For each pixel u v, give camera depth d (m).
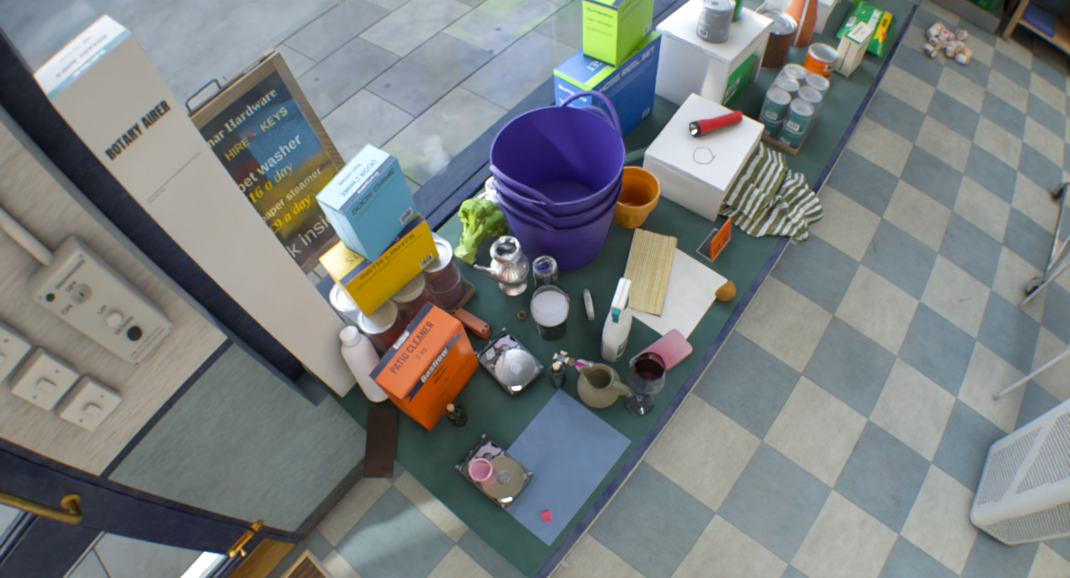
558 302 1.282
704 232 1.480
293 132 1.761
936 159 2.328
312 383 1.386
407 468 1.211
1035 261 1.996
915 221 2.152
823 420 1.765
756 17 1.571
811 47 1.681
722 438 1.771
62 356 0.683
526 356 1.310
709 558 1.577
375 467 1.209
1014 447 1.449
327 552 1.658
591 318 1.343
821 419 1.768
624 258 1.455
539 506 1.151
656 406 1.247
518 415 1.261
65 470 0.766
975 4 2.893
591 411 1.253
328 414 1.415
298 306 1.013
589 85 1.361
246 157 1.667
